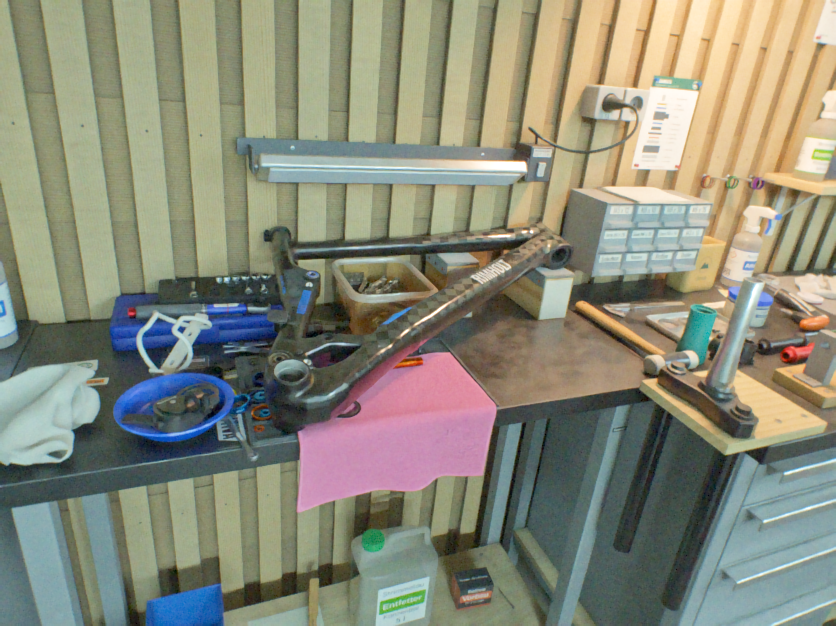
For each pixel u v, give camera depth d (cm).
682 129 137.9
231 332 99.2
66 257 101.0
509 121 122.1
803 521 110.7
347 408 83.7
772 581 116.8
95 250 100.6
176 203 103.8
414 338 88.1
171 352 90.2
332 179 105.9
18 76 86.7
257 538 142.6
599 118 122.1
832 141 141.9
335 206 115.1
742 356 109.3
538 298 120.8
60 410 71.0
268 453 76.0
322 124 106.2
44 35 87.4
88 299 103.5
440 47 110.3
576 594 127.3
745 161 150.0
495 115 118.4
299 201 110.5
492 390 93.3
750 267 151.3
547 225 134.7
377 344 83.6
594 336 116.7
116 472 69.0
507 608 142.2
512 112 121.5
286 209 111.7
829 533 117.2
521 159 120.6
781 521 99.7
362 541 124.2
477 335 112.0
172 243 106.7
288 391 72.2
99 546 114.9
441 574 149.8
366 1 100.5
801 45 141.1
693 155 142.5
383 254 111.5
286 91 103.3
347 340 84.2
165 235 103.9
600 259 126.9
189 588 139.1
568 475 146.4
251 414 80.0
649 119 133.1
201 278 107.7
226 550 138.6
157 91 94.3
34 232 96.0
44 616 78.6
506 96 117.6
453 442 87.3
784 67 144.3
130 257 105.0
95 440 72.9
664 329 120.3
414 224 123.7
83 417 73.6
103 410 78.8
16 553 103.3
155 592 135.8
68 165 93.9
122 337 92.6
